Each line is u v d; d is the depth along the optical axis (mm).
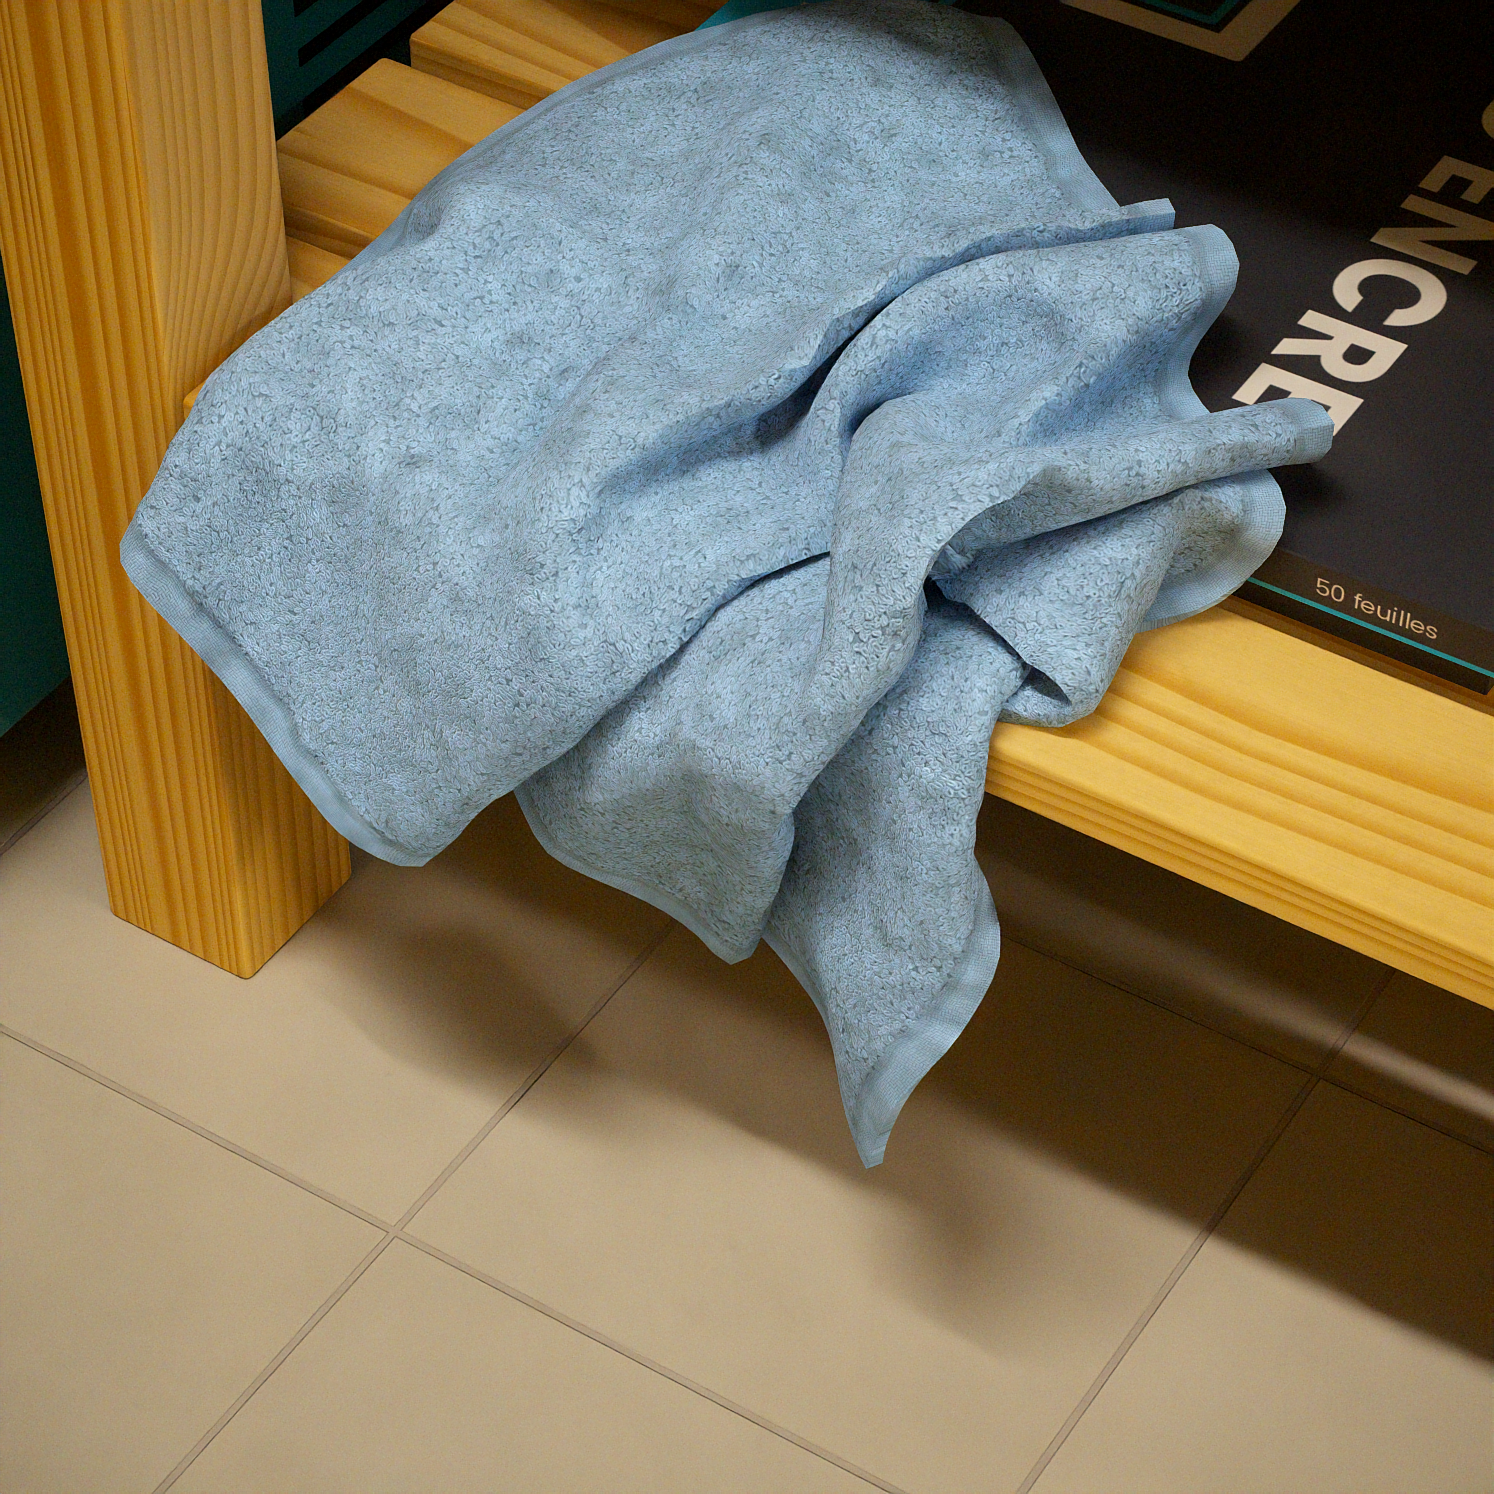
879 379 984
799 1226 1129
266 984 1199
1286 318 1031
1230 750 945
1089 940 1212
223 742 1132
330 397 1022
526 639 973
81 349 1048
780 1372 1090
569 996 1195
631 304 1032
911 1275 1115
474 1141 1152
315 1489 1062
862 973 984
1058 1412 1080
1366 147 1088
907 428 953
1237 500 944
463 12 1182
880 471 934
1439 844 921
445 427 1022
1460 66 1118
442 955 1208
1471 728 950
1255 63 1119
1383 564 958
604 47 1168
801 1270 1117
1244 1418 1078
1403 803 931
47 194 1015
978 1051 1178
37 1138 1153
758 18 1122
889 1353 1095
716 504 980
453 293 1032
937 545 912
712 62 1107
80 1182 1141
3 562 1156
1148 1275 1115
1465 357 1019
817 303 1029
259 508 1029
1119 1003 1192
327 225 1108
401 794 1021
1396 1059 1175
